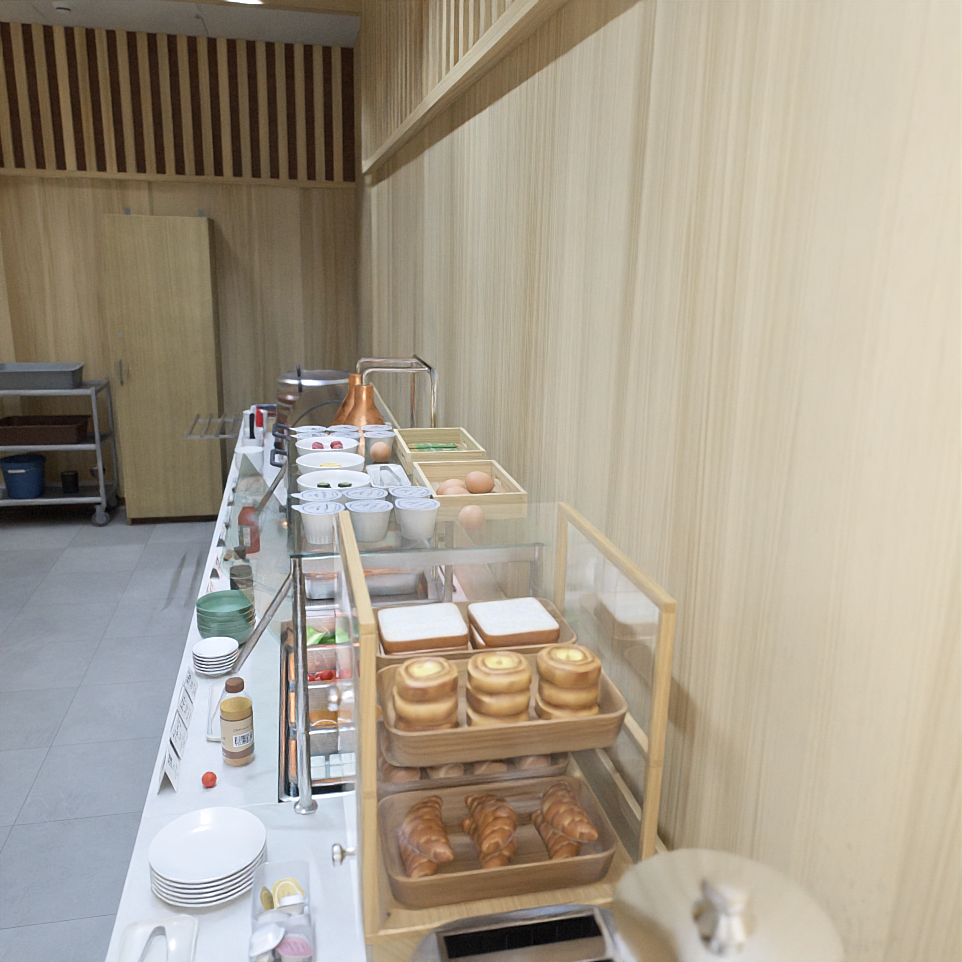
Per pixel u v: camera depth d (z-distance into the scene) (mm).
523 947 942
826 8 739
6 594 4420
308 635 2051
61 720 3267
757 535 879
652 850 1035
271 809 1416
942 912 640
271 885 1247
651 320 1118
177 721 1593
